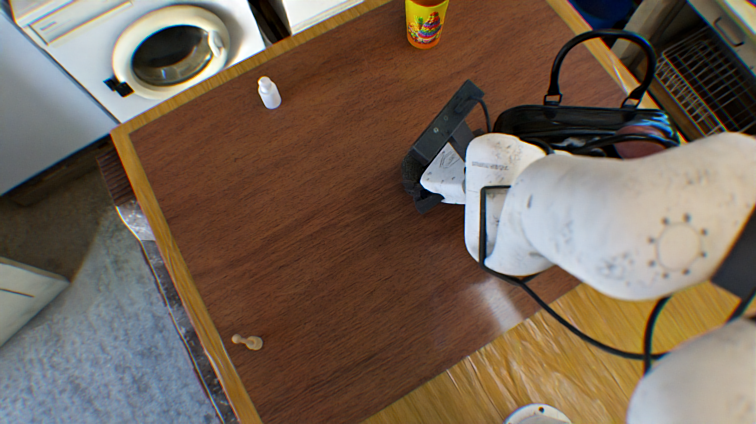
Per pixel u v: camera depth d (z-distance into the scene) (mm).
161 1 1354
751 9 1232
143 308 1757
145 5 1333
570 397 736
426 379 747
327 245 813
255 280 797
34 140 1568
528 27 940
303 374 751
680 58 1800
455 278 794
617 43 1706
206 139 876
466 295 785
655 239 250
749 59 1283
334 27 948
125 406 1652
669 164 267
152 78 1614
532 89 897
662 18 1599
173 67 1678
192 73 1691
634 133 576
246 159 862
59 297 1771
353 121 882
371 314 778
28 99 1414
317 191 842
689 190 253
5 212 1880
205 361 838
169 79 1657
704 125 1712
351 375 750
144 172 861
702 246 251
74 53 1332
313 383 747
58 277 1721
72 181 1916
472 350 759
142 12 1356
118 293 1775
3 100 1361
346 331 771
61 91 1465
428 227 820
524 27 940
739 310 284
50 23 1192
